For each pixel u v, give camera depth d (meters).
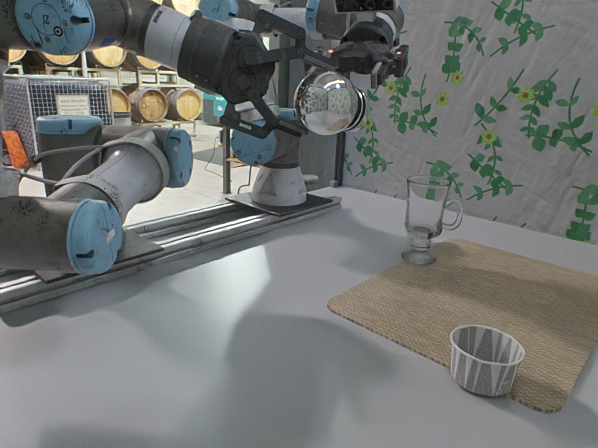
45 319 0.571
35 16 0.385
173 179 0.633
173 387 0.458
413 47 1.103
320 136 1.462
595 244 0.925
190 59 0.483
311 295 0.662
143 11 0.477
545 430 0.421
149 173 0.582
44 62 6.517
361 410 0.436
